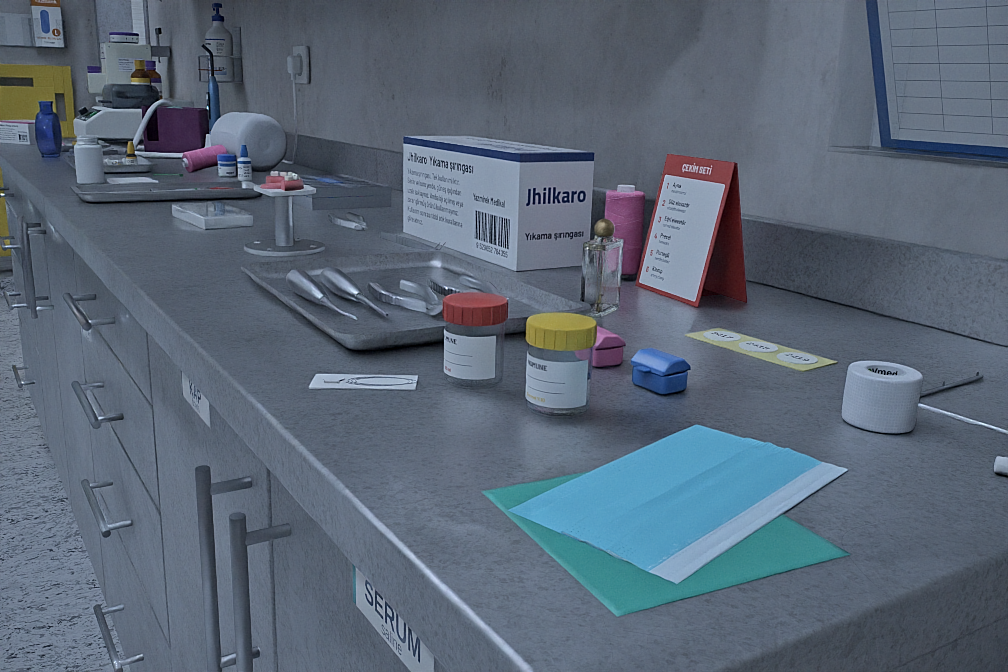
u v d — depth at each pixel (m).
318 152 2.092
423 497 0.469
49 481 2.578
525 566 0.405
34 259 2.212
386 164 1.792
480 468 0.507
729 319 0.852
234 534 0.660
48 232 1.877
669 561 0.412
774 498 0.476
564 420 0.583
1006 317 0.781
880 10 0.814
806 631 0.364
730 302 0.920
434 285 0.907
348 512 0.470
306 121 2.196
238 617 0.678
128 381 1.239
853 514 0.465
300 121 2.230
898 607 0.390
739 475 0.495
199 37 2.911
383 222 1.367
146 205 1.467
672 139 1.134
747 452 0.527
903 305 0.863
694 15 1.079
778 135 0.994
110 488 1.518
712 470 0.499
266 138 2.015
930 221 0.854
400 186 1.750
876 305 0.888
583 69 1.269
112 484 1.485
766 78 0.999
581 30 1.263
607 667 0.337
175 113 2.310
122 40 3.138
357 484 0.482
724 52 1.046
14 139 2.584
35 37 4.371
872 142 0.892
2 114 4.407
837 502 0.478
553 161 1.029
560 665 0.337
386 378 0.650
